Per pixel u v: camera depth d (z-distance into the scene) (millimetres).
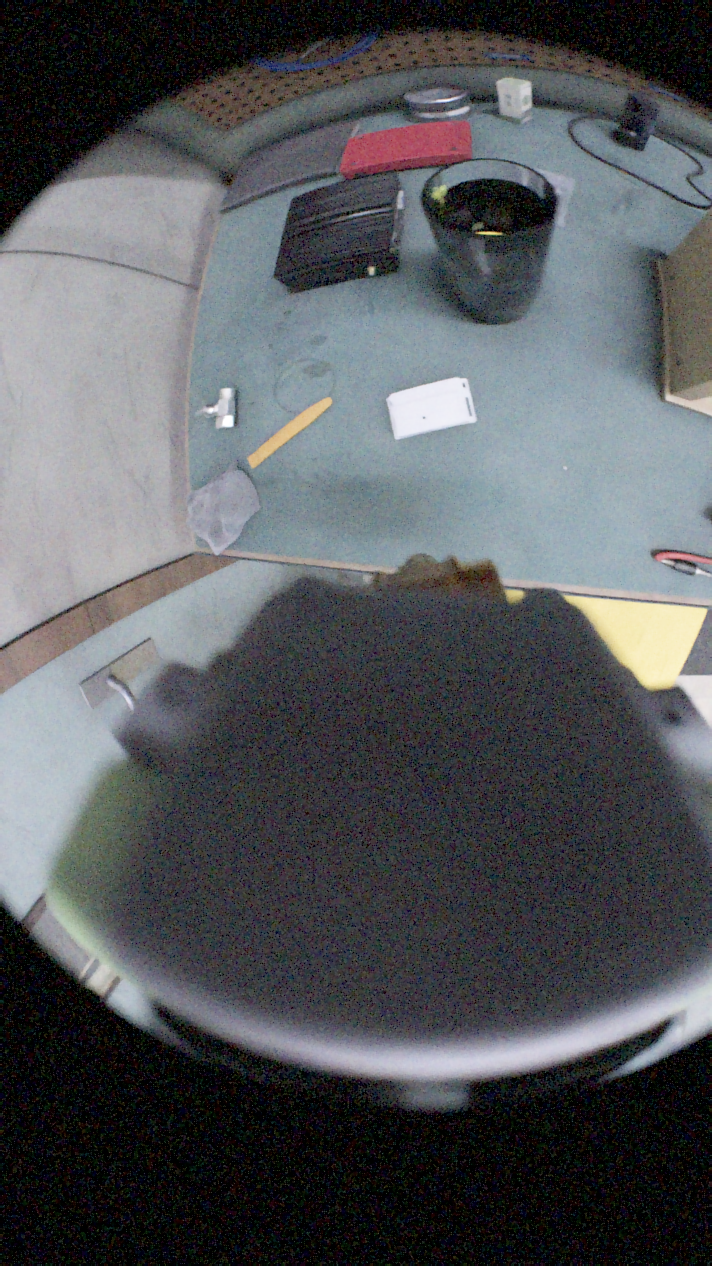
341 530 349
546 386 263
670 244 167
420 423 284
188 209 211
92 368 220
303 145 165
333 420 313
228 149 143
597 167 141
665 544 281
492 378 271
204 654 523
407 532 335
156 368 329
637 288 204
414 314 263
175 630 453
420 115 128
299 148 167
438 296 252
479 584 112
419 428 285
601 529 293
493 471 299
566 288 224
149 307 266
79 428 233
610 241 189
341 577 1121
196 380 327
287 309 280
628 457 266
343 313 273
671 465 257
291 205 194
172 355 349
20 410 133
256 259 260
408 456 311
